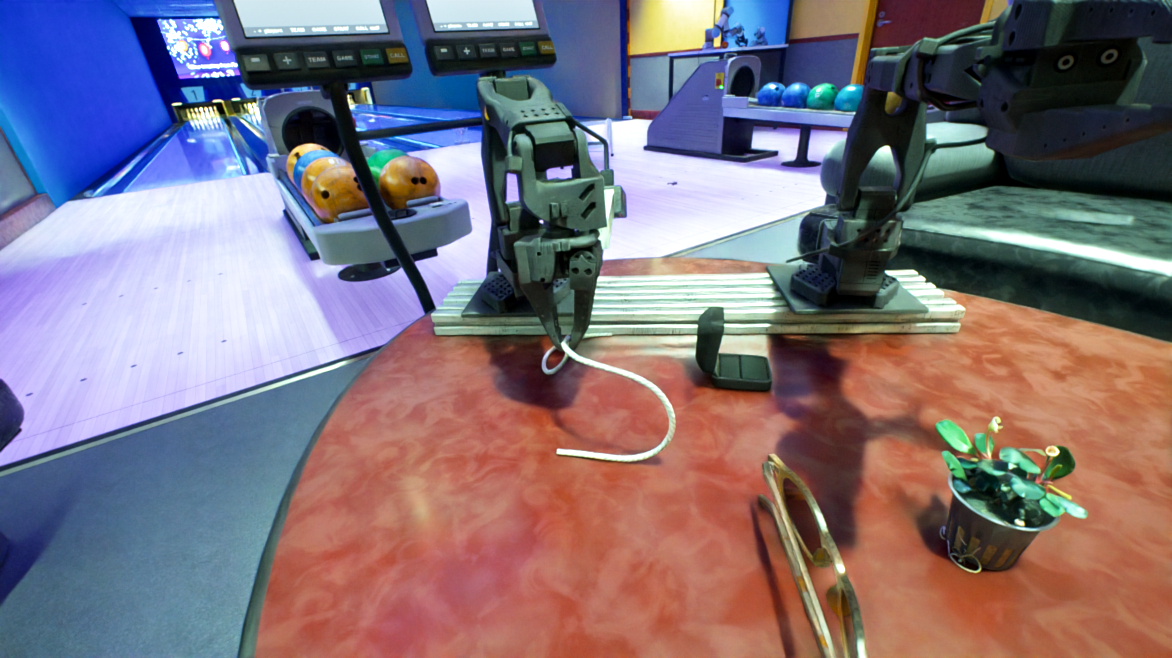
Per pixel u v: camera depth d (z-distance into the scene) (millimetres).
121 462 1275
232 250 2906
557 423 457
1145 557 304
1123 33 176
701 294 613
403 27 15443
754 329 574
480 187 4036
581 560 329
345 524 369
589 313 407
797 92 3655
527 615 298
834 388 476
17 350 1898
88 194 4827
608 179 445
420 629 295
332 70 961
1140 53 206
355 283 2290
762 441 418
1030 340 527
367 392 524
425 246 1632
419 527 362
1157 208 1131
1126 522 326
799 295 578
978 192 1361
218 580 947
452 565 332
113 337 1944
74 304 2294
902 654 265
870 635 275
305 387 1535
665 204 3168
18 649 852
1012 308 591
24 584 968
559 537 346
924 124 436
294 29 937
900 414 436
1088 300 959
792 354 534
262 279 2424
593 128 7266
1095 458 377
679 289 630
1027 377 471
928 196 1417
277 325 1940
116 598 927
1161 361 479
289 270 2517
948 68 272
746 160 4181
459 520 365
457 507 376
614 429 444
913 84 325
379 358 587
